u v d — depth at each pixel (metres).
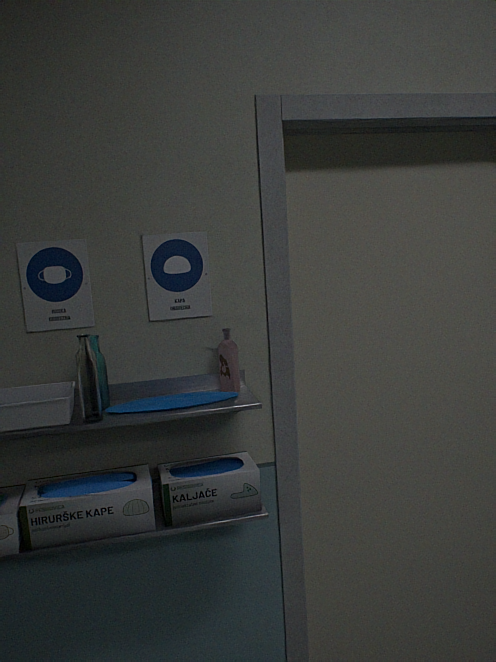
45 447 1.386
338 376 1.640
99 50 1.290
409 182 1.605
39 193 1.305
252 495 1.355
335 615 1.747
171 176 1.362
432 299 1.670
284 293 1.453
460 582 1.829
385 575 1.765
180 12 1.315
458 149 1.623
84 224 1.335
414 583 1.792
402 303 1.651
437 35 1.452
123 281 1.371
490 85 1.501
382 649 1.801
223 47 1.346
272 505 1.533
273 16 1.360
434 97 1.466
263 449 1.506
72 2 1.264
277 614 1.582
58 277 1.335
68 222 1.327
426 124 1.538
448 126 1.575
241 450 1.494
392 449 1.710
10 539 1.230
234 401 1.333
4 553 1.232
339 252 1.590
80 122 1.303
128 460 1.434
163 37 1.315
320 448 1.659
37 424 1.222
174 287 1.395
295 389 1.502
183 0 1.313
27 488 1.322
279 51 1.374
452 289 1.679
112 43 1.294
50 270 1.329
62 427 1.221
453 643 1.857
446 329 1.693
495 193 1.666
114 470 1.397
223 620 1.550
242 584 1.547
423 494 1.754
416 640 1.824
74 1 1.265
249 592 1.554
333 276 1.596
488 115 1.504
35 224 1.312
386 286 1.633
